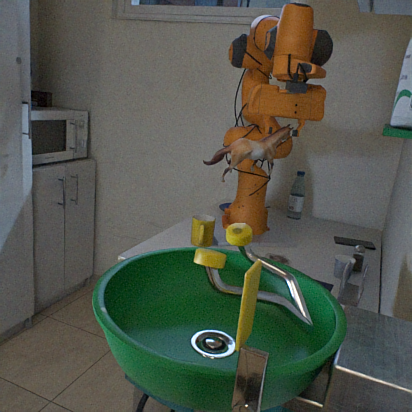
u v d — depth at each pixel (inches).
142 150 87.12
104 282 19.35
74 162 86.00
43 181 77.72
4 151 65.88
